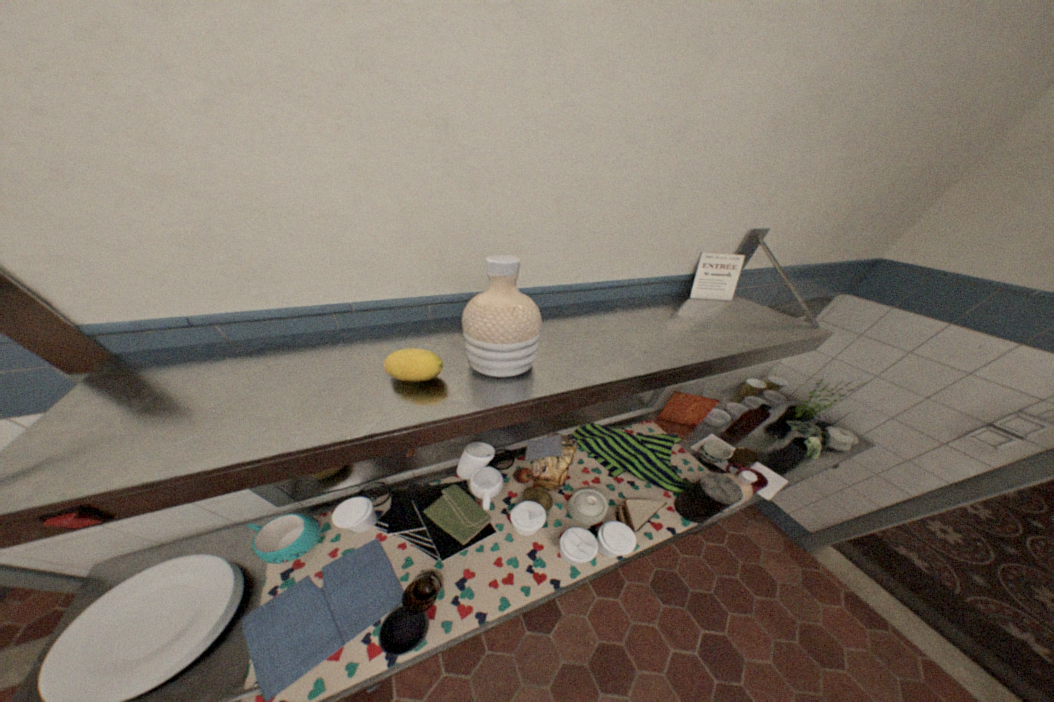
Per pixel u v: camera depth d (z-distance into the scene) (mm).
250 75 304
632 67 413
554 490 953
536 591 735
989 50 602
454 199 452
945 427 1050
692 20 399
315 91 327
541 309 647
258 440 319
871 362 1172
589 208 540
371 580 733
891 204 863
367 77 333
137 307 409
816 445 1045
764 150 583
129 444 306
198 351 447
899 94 601
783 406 1391
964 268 929
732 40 432
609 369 469
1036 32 612
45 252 342
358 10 300
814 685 1177
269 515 865
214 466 290
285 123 336
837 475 1380
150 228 358
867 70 540
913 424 1117
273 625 654
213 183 350
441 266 520
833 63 509
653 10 378
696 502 842
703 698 1131
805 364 1371
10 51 252
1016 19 574
